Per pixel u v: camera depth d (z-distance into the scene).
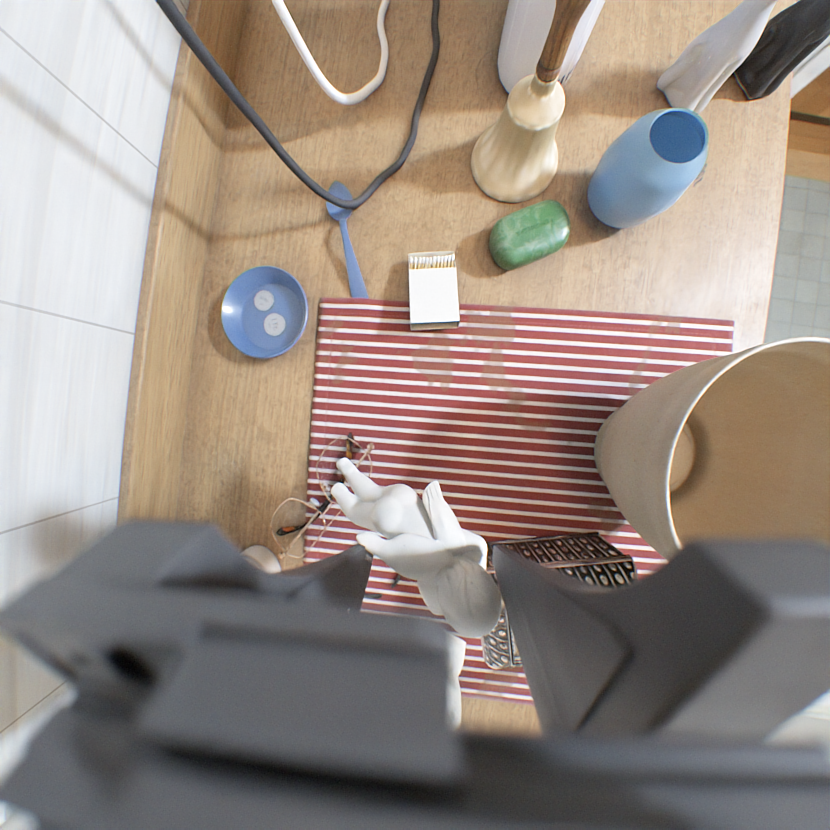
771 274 0.227
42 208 0.153
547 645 0.076
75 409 0.186
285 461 0.263
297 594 0.066
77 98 0.158
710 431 0.216
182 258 0.239
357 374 0.254
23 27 0.128
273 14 0.254
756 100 0.224
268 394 0.263
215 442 0.268
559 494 0.244
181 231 0.233
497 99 0.241
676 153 0.200
